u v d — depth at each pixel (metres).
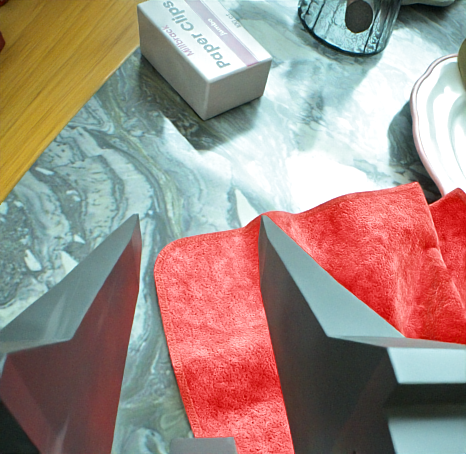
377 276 0.220
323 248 0.232
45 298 0.078
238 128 0.238
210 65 0.205
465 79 0.270
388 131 0.264
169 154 0.226
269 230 0.107
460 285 0.244
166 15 0.205
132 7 0.241
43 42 0.223
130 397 0.201
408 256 0.227
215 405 0.205
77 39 0.228
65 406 0.071
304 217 0.234
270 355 0.206
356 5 0.198
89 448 0.086
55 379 0.066
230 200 0.229
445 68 0.264
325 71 0.262
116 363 0.100
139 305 0.209
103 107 0.222
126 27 0.237
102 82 0.227
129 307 0.106
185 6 0.209
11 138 0.209
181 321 0.210
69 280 0.083
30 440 0.057
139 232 0.111
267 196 0.234
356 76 0.268
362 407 0.067
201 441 0.065
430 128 0.250
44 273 0.200
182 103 0.233
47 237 0.203
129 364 0.203
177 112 0.231
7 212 0.200
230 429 0.205
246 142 0.238
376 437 0.062
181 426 0.204
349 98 0.262
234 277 0.219
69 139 0.214
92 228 0.209
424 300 0.227
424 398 0.058
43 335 0.070
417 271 0.232
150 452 0.199
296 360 0.097
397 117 0.269
